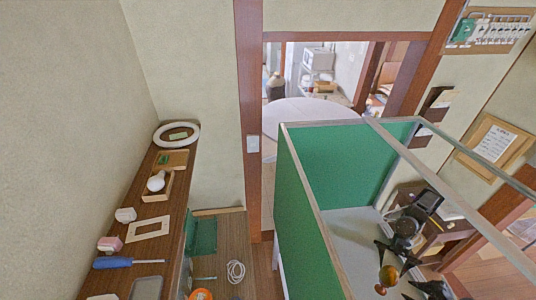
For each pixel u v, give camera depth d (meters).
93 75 0.641
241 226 1.423
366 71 2.668
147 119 1.009
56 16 0.520
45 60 0.479
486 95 1.397
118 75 0.782
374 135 1.133
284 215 1.019
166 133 1.097
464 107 1.431
